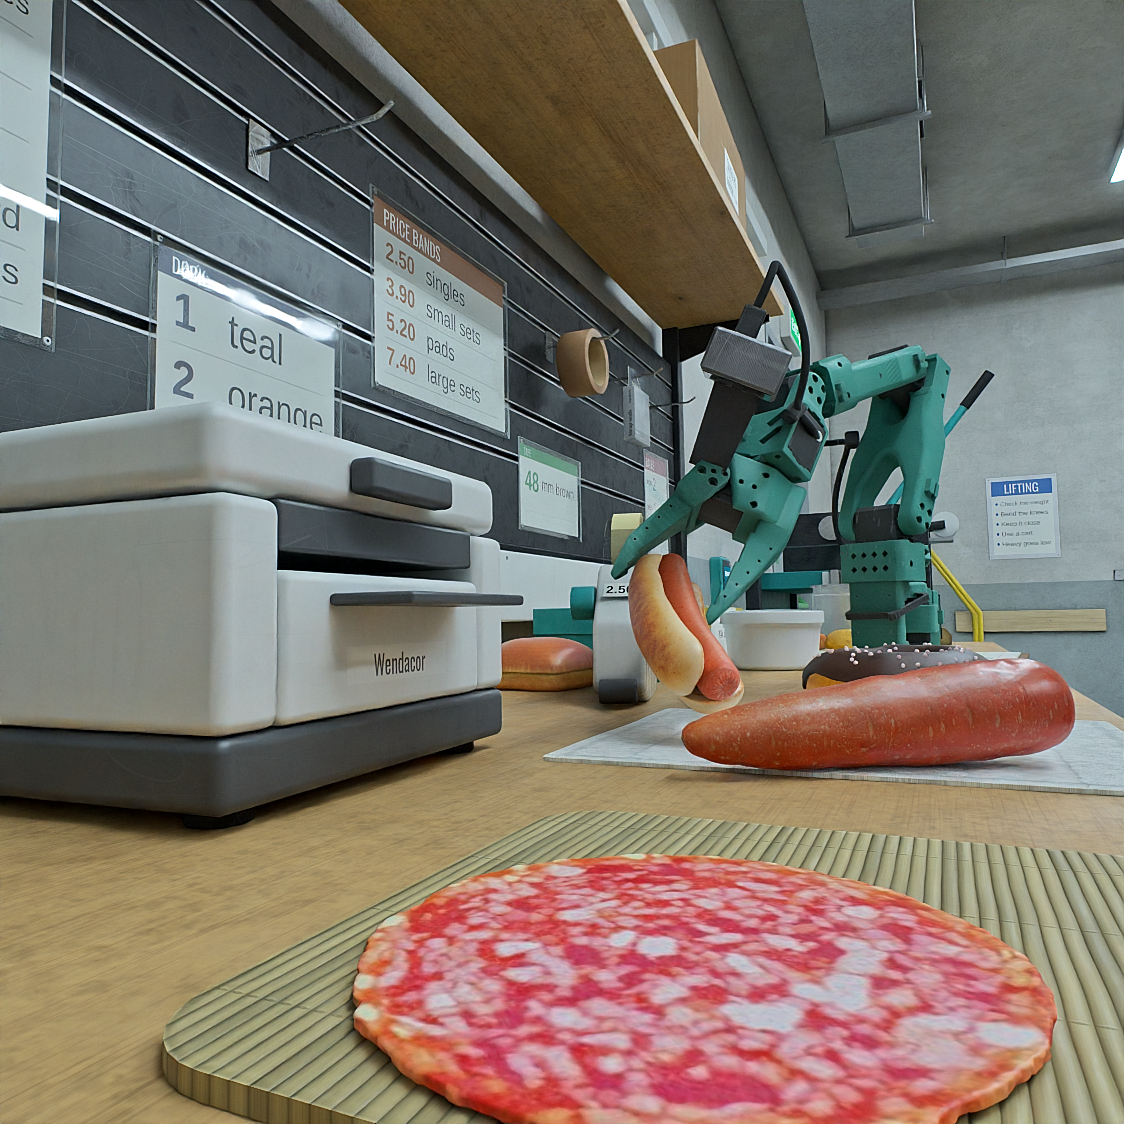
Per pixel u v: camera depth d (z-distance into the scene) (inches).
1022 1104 3.99
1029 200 163.13
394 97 41.06
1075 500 185.28
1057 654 185.21
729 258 62.18
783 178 153.31
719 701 15.56
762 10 110.55
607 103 43.15
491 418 44.88
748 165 125.11
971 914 6.50
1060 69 123.68
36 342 22.19
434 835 9.79
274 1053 4.58
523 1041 4.49
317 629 11.36
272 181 30.53
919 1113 3.75
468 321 43.07
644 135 46.08
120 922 7.10
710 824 9.43
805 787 12.13
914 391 24.13
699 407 92.60
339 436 33.37
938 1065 4.17
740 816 10.46
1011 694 12.63
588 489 57.13
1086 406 185.32
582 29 37.69
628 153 47.84
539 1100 3.93
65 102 23.24
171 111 26.53
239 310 28.75
